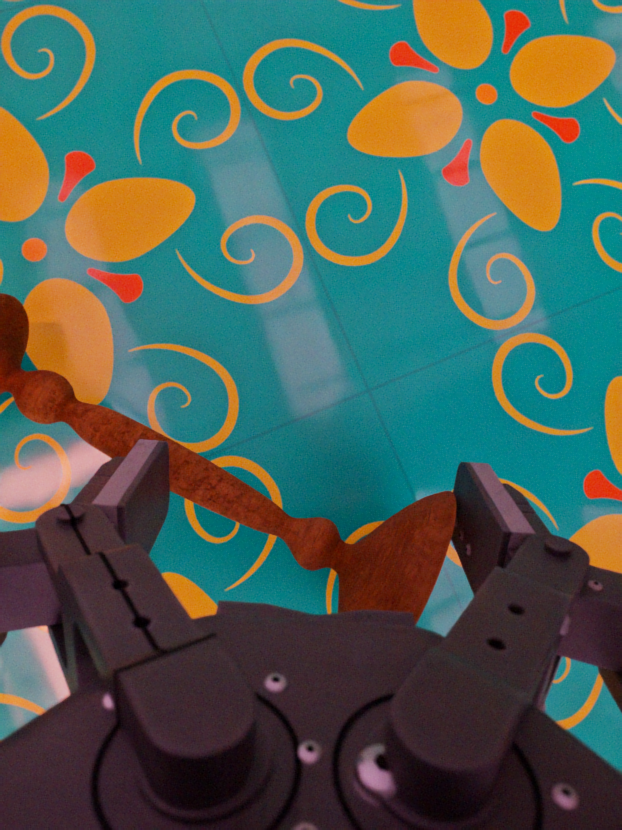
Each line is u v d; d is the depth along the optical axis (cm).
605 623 10.4
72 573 8.3
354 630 8.5
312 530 15.1
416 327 19.6
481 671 7.0
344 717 7.1
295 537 15.2
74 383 18.3
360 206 19.8
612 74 21.3
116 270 18.8
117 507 11.4
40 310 18.4
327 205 19.7
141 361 18.6
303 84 20.1
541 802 6.2
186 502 18.2
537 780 6.4
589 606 10.4
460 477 14.9
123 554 8.9
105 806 5.8
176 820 5.7
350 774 6.4
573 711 18.7
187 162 19.4
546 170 20.6
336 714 7.1
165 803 5.8
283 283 19.3
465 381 19.5
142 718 5.8
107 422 15.4
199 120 19.6
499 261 20.1
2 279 18.4
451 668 6.8
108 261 18.8
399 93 20.4
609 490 19.6
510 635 7.8
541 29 21.2
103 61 19.5
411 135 20.3
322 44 20.3
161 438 15.6
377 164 20.0
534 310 20.0
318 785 6.2
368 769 6.2
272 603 18.2
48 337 18.4
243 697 6.2
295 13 20.4
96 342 18.5
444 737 5.9
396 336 19.5
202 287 19.0
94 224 18.9
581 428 19.7
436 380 19.4
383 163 20.1
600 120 21.1
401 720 6.1
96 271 18.7
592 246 20.5
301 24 20.3
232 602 9.1
